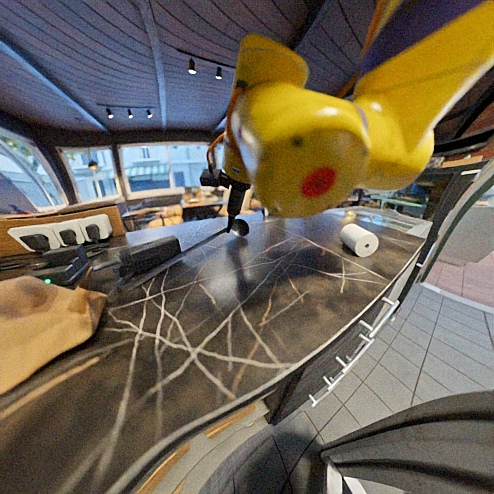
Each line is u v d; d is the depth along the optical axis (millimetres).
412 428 205
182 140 3896
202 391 110
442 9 89
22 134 2283
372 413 574
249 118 112
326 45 1209
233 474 455
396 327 1005
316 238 439
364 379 717
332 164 93
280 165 89
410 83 100
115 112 2208
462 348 810
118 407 93
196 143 4168
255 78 140
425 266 1368
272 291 233
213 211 5160
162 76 1456
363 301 201
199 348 149
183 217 4748
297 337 159
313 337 158
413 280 930
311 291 230
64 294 186
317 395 684
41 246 336
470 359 763
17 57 1367
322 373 363
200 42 1178
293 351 144
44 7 1121
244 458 481
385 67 105
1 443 88
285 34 1124
